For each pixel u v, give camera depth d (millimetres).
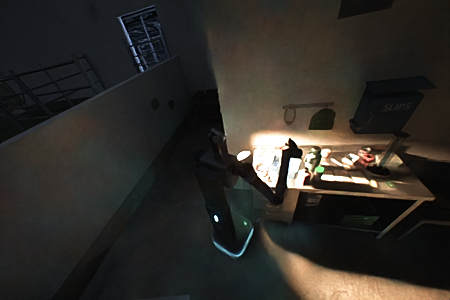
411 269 1547
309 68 1328
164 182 3120
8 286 1364
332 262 1702
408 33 1069
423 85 1138
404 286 1471
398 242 1723
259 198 1767
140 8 3577
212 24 1286
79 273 1896
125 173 2513
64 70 5170
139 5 3545
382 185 1361
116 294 1859
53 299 1661
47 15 4154
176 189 2921
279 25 1195
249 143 1992
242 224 1946
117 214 2384
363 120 1371
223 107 1749
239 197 2534
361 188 1376
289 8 1123
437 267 1523
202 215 2419
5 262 1346
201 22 3484
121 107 2424
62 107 6372
